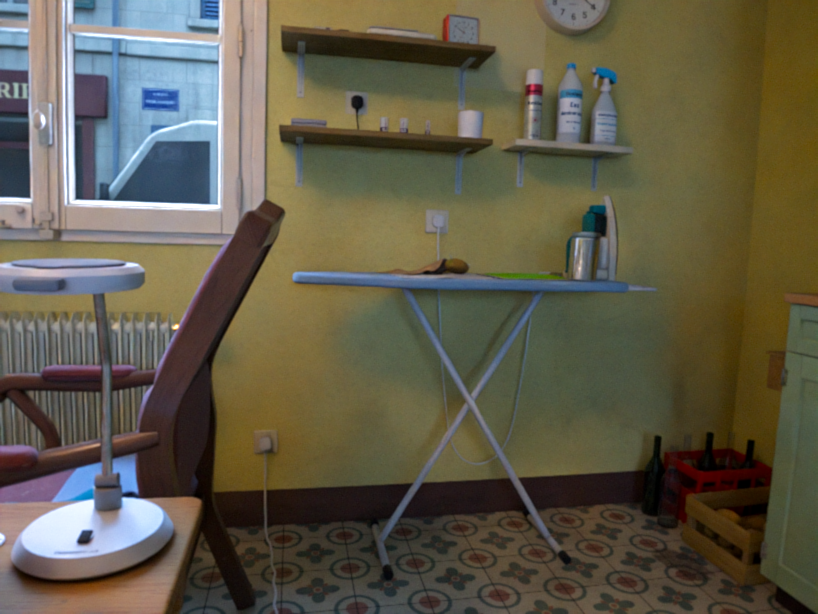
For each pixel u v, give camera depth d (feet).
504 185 6.634
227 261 3.101
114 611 1.795
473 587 5.484
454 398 6.804
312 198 6.239
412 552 6.085
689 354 7.354
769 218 7.038
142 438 3.094
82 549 2.001
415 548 6.168
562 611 5.144
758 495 6.599
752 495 6.578
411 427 6.742
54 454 2.949
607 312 7.063
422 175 6.440
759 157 7.194
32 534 2.082
